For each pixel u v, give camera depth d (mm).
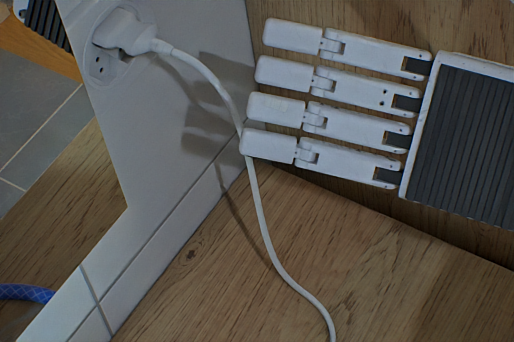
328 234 913
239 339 857
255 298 880
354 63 525
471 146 511
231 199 948
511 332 834
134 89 761
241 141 540
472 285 865
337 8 791
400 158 889
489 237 900
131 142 786
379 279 878
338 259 895
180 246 924
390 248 897
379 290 872
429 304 858
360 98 529
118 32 675
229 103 669
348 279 882
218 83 662
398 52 520
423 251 891
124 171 793
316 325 858
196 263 909
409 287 870
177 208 891
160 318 878
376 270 884
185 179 884
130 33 673
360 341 844
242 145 540
